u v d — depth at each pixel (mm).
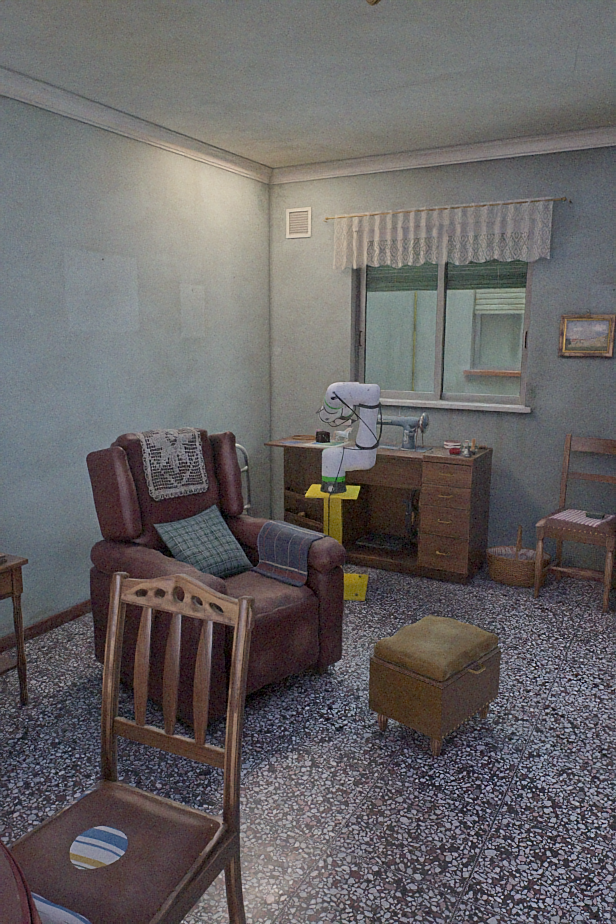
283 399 5206
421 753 2558
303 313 5009
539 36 2663
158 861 1409
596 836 2141
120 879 1361
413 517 4613
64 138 3399
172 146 4037
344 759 2521
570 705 2888
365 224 4677
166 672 1618
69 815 1542
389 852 2073
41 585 3531
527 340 4423
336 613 3063
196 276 4367
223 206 4539
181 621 1613
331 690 3003
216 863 1478
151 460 3117
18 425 3322
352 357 4922
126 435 3086
